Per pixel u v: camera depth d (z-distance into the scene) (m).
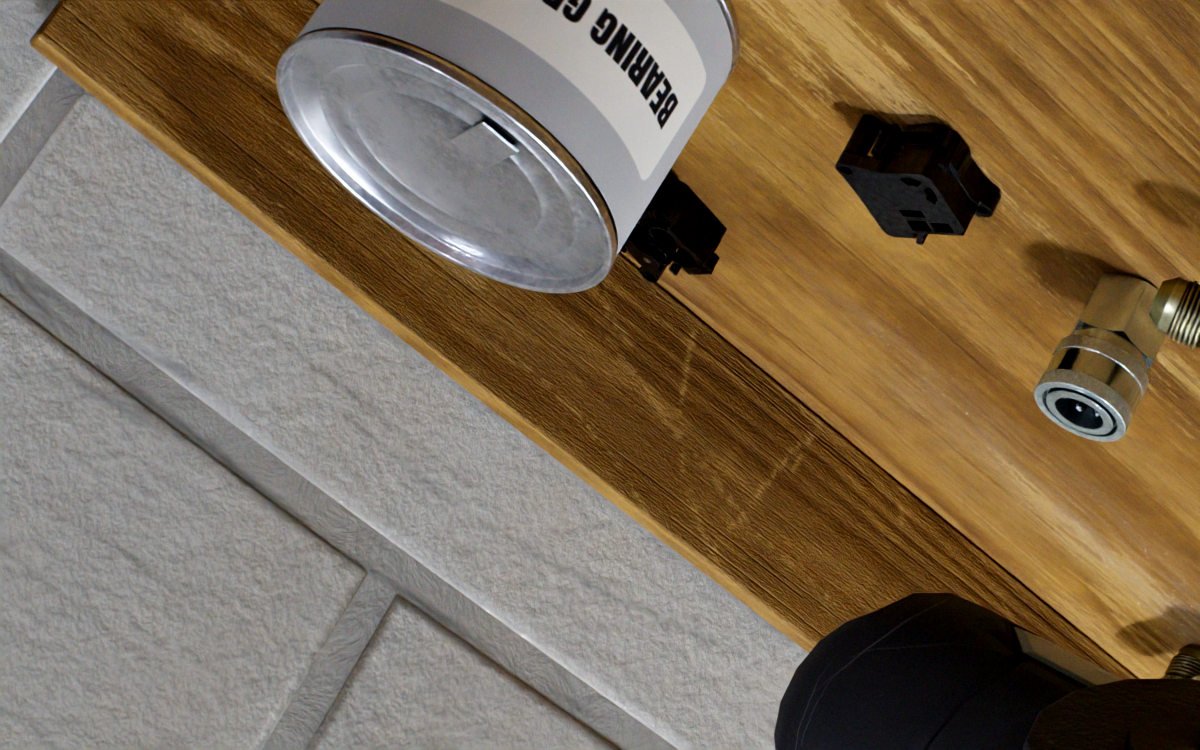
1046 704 0.127
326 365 0.851
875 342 0.866
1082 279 0.757
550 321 0.882
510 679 0.878
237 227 0.837
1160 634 0.971
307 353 0.847
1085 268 0.751
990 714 0.127
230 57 0.822
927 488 0.956
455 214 0.739
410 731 0.853
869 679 0.133
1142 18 0.626
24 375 0.787
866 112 0.733
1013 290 0.785
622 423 0.894
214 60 0.818
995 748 0.126
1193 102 0.647
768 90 0.749
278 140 0.829
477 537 0.877
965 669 0.131
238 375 0.831
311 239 0.832
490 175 0.703
